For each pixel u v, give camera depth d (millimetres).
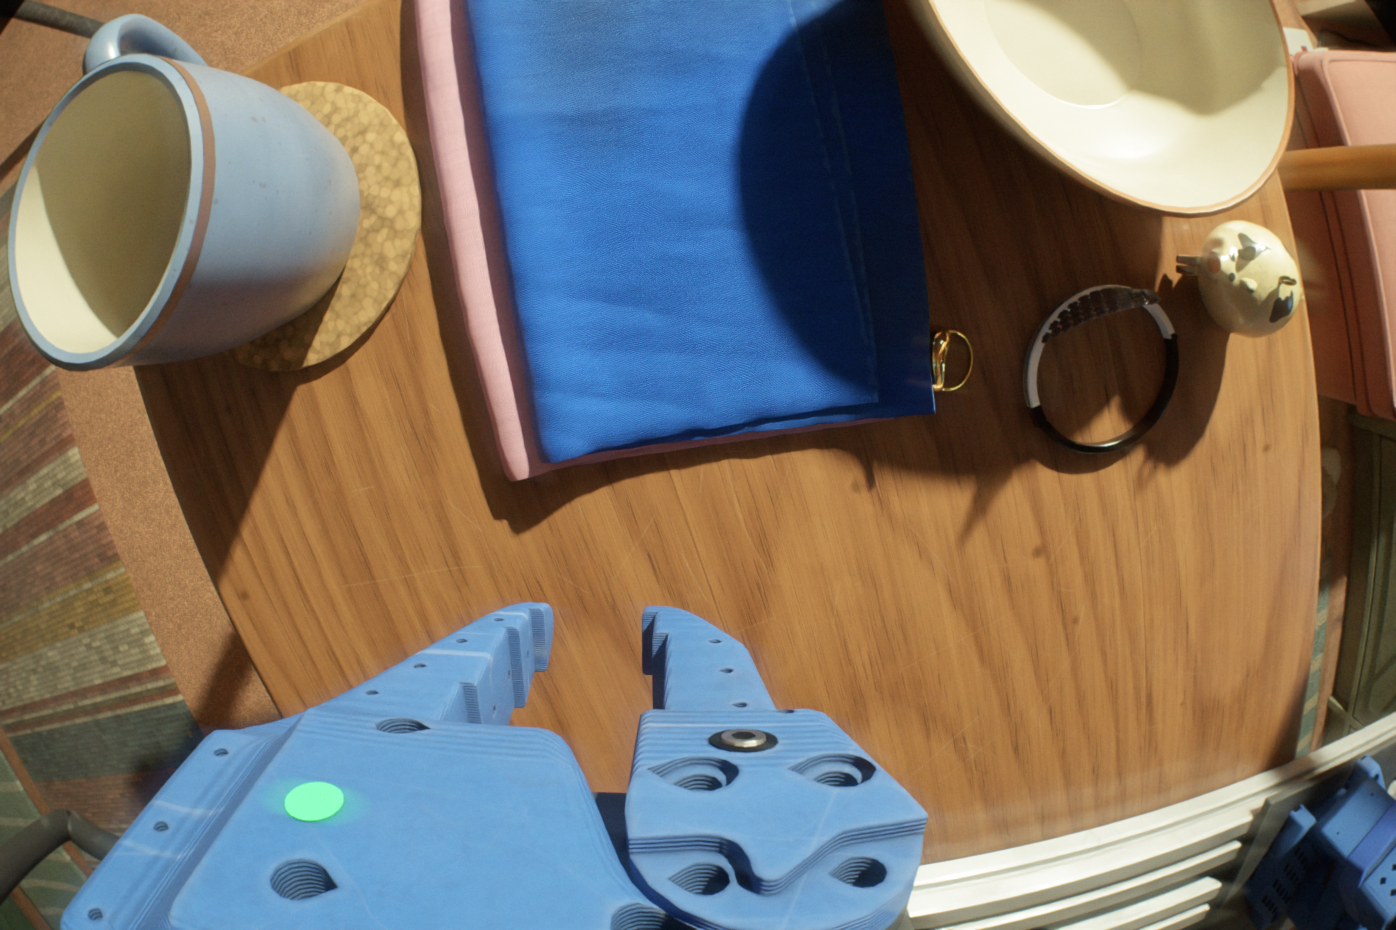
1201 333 224
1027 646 254
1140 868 254
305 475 233
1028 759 268
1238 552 247
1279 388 229
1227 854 258
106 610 802
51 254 130
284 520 237
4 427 726
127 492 762
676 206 205
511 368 216
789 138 201
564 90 195
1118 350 226
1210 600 252
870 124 203
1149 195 169
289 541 239
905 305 214
